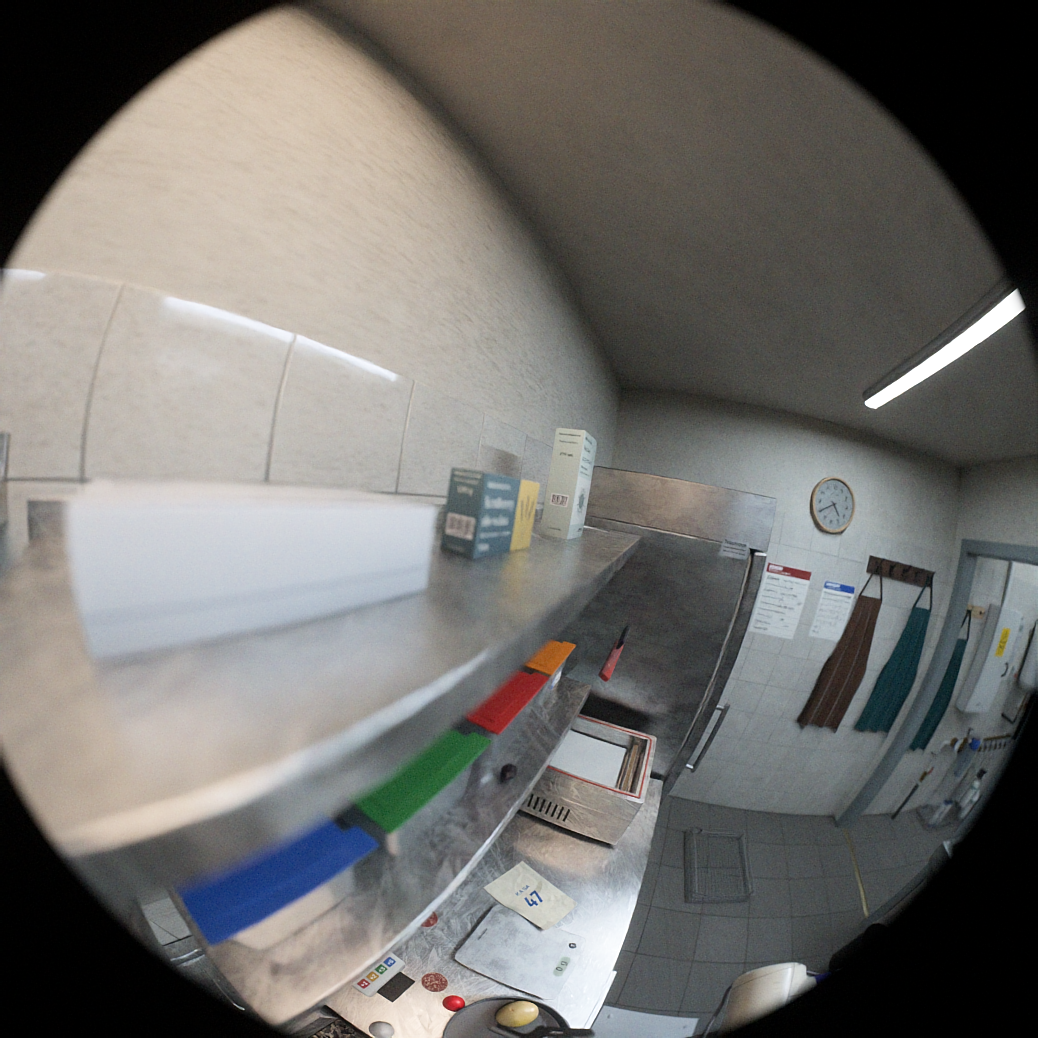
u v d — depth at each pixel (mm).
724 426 1528
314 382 320
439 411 522
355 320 345
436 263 428
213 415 227
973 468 532
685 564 949
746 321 787
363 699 105
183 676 76
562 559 439
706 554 917
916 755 612
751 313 734
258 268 215
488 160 429
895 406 710
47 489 85
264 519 124
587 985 188
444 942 309
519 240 605
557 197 525
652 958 439
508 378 694
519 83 222
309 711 89
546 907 434
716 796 1426
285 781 61
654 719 974
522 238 613
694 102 176
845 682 1069
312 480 348
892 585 987
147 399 163
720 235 487
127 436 153
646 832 680
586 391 1204
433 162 334
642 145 317
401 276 381
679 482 956
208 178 113
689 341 1062
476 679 154
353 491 251
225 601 109
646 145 314
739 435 1489
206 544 100
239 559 114
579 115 280
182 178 90
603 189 469
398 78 185
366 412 397
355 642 144
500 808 325
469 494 360
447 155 348
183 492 109
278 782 58
